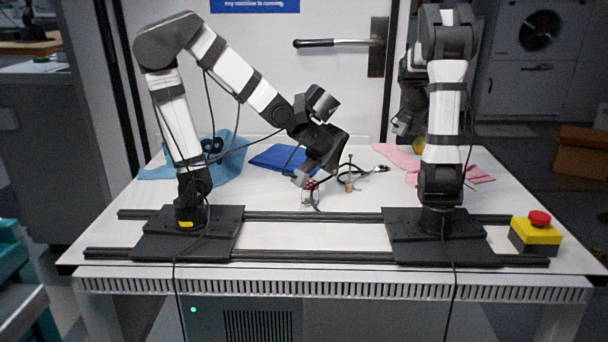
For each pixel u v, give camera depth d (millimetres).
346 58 1353
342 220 898
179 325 1227
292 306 980
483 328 1210
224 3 1292
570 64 3413
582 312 799
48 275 1792
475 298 747
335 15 1294
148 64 642
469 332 1197
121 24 1329
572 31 3301
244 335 1031
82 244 836
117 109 1439
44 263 1869
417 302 1308
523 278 738
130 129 1541
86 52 1352
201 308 994
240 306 986
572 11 3235
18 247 376
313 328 1213
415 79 1025
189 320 1014
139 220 918
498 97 3566
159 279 753
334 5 1281
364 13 1288
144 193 1035
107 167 1546
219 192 1037
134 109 1471
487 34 3469
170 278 745
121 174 1557
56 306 1619
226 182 1088
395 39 1309
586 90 3504
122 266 776
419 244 785
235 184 1077
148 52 635
